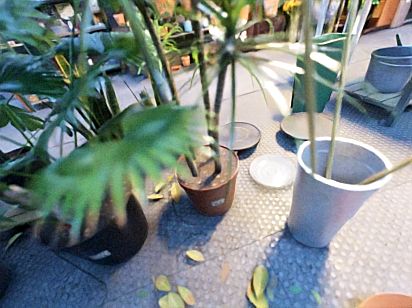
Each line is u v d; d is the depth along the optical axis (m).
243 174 1.050
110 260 0.702
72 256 0.824
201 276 0.676
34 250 0.882
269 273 0.650
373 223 0.729
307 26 0.203
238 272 0.667
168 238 0.815
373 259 0.638
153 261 0.747
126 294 0.672
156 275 0.704
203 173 0.751
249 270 0.667
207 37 3.507
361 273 0.613
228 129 1.316
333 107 1.470
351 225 0.735
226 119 1.601
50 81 0.641
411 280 0.580
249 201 0.900
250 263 0.684
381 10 2.981
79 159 0.320
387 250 0.653
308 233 0.638
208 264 0.705
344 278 0.608
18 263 0.844
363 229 0.717
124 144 0.342
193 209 0.916
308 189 0.515
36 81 0.617
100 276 0.737
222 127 1.352
